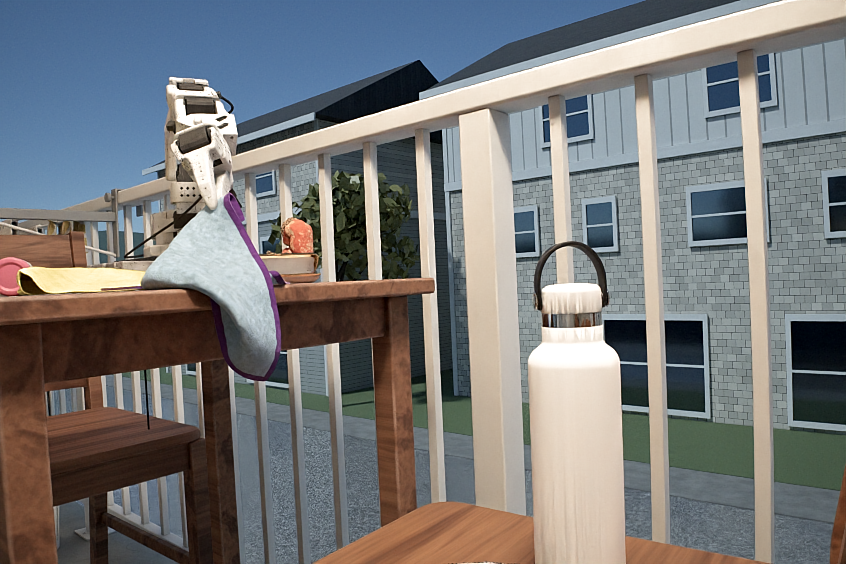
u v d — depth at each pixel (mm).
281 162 1100
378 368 783
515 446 823
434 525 650
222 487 1055
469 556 572
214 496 1058
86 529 1768
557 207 758
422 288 769
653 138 685
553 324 487
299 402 1121
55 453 993
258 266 595
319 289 646
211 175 620
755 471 620
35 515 463
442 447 907
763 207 611
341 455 1049
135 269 828
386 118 913
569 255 756
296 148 1053
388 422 775
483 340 817
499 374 803
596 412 468
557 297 484
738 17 596
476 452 831
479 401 825
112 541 1702
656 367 685
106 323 519
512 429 819
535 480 496
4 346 452
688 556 545
